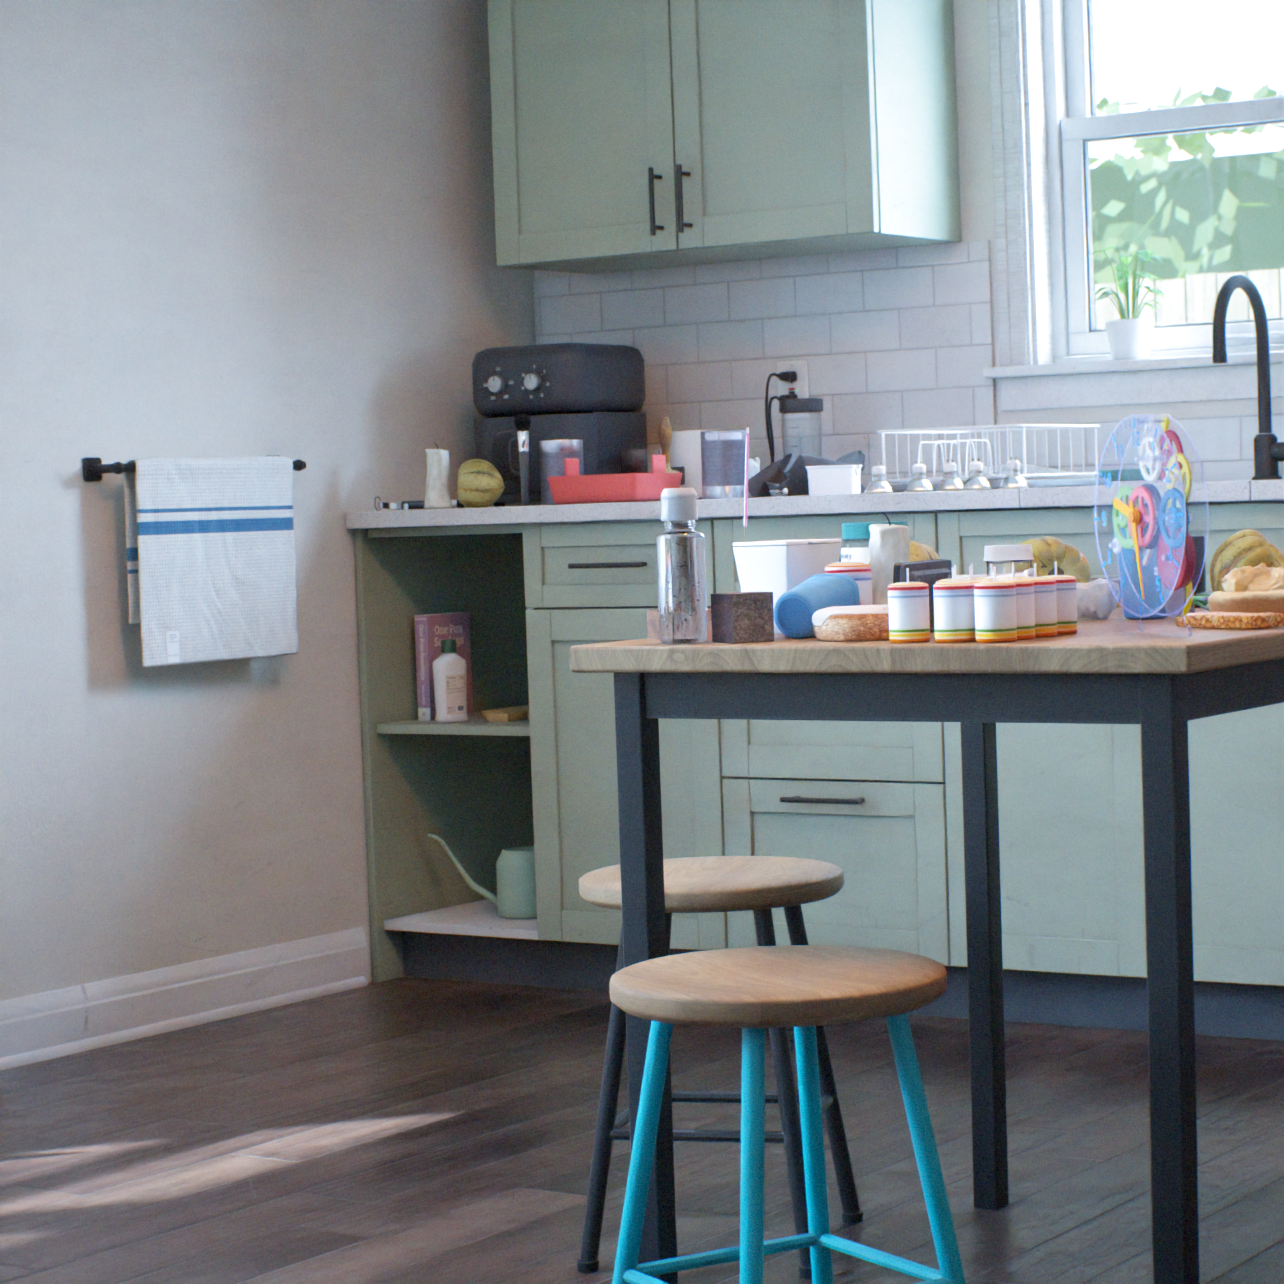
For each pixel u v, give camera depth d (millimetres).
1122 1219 3710
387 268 5891
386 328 5888
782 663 2996
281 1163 4211
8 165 5058
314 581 5709
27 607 5094
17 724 5073
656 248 5715
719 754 5356
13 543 5067
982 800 3764
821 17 5493
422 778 5941
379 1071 4890
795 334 5927
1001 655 2858
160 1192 4049
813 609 3106
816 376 5906
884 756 5165
